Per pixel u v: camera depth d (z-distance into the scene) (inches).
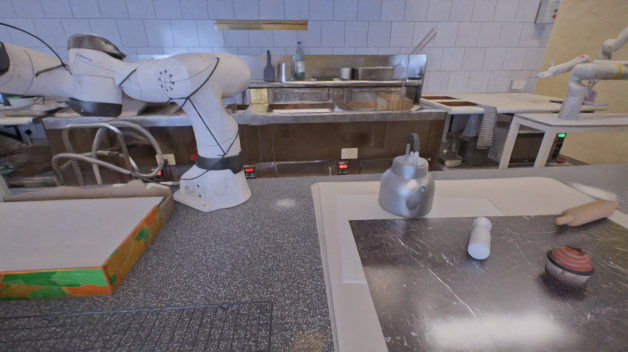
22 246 20.92
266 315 17.46
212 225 26.72
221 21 87.54
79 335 16.24
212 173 28.45
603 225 25.99
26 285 18.04
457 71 101.98
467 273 20.32
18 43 85.67
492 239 24.05
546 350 15.01
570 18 131.38
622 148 113.12
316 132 75.71
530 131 82.21
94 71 27.20
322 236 24.79
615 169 39.54
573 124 64.34
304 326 16.75
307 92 89.77
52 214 25.13
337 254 22.37
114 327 16.71
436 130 78.85
